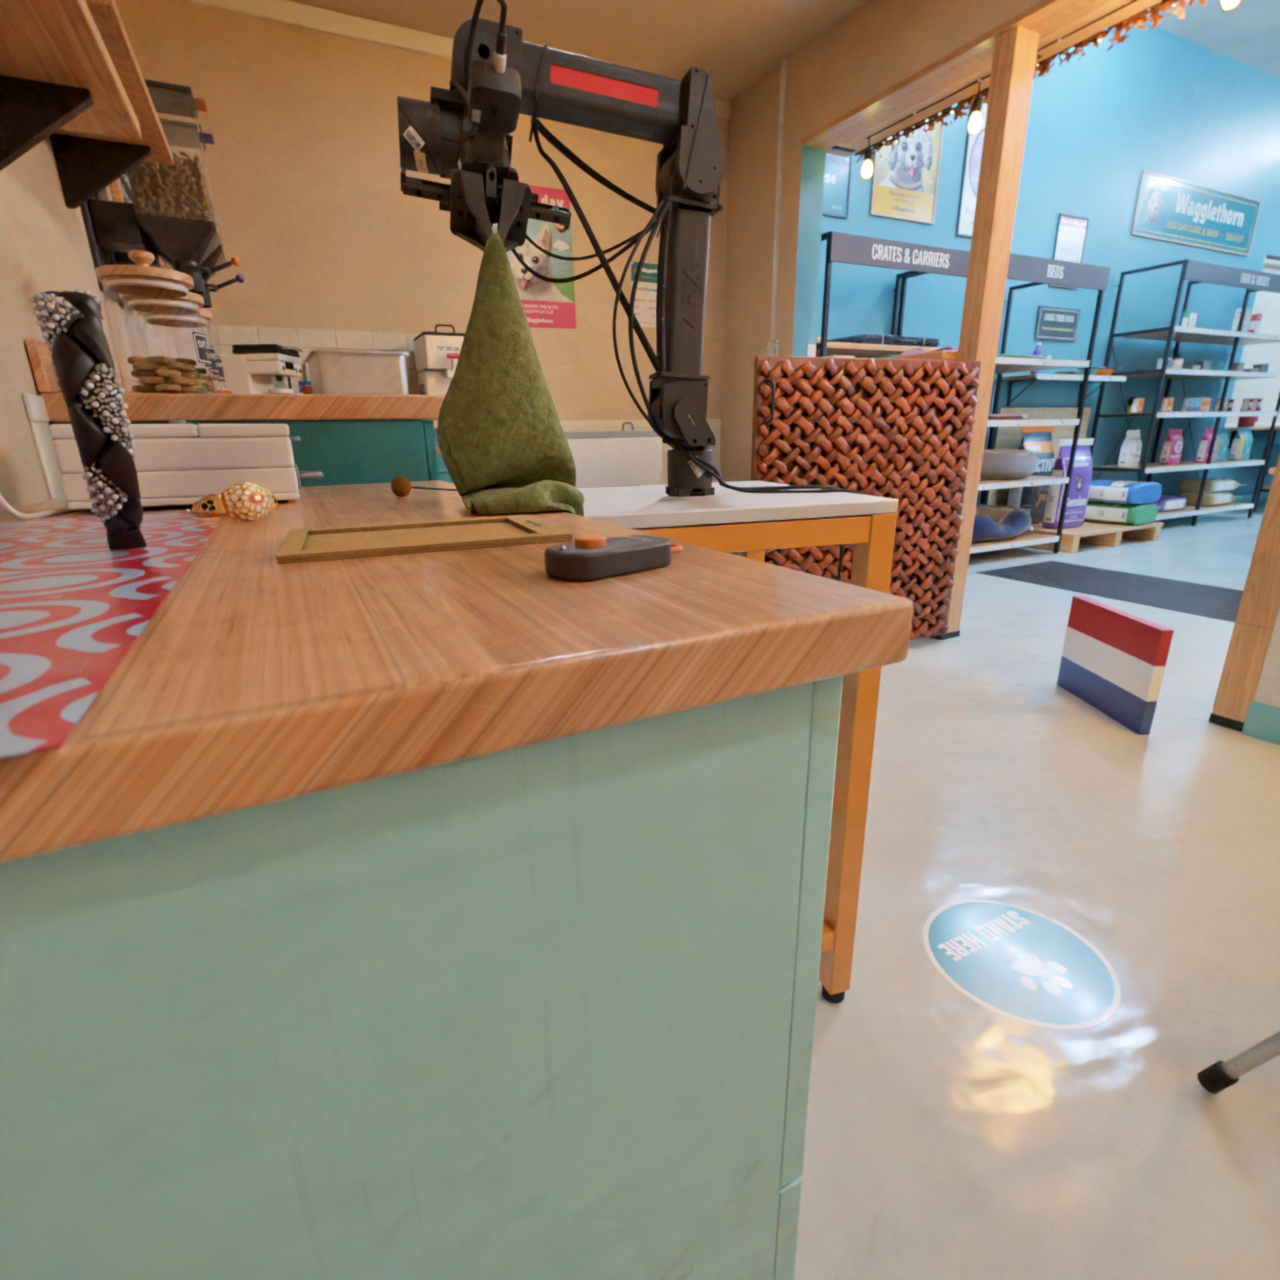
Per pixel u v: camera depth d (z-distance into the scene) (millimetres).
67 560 430
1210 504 5895
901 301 4228
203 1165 230
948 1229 745
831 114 2885
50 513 706
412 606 302
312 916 224
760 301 3474
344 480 1179
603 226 3334
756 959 332
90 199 1439
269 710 191
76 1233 216
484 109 647
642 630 259
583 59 724
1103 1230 742
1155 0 2055
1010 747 1857
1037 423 4177
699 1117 345
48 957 192
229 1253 243
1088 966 1102
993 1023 1001
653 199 3409
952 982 1075
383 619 281
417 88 2845
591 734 254
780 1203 407
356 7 2625
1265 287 5226
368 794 221
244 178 2668
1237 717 1928
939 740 1907
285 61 2631
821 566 2415
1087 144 4637
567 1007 285
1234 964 1101
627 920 287
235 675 218
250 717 189
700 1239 375
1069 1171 801
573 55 721
